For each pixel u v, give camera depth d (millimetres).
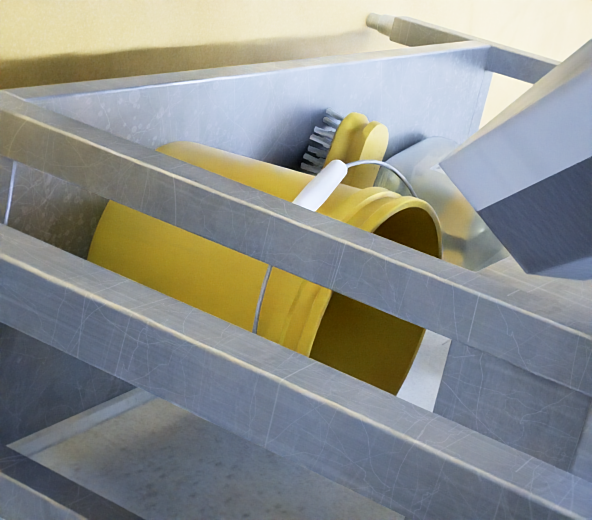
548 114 53
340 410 652
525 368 884
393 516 1431
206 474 1430
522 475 624
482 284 911
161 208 1012
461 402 969
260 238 972
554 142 54
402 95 1780
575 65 57
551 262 62
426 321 915
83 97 1183
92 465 1398
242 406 680
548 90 54
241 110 1428
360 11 2082
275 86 1475
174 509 1349
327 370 690
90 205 1246
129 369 713
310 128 1581
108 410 1500
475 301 894
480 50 1970
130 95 1243
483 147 60
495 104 2747
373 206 1208
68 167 1051
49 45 1465
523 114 54
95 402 1368
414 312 918
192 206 998
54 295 731
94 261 1265
